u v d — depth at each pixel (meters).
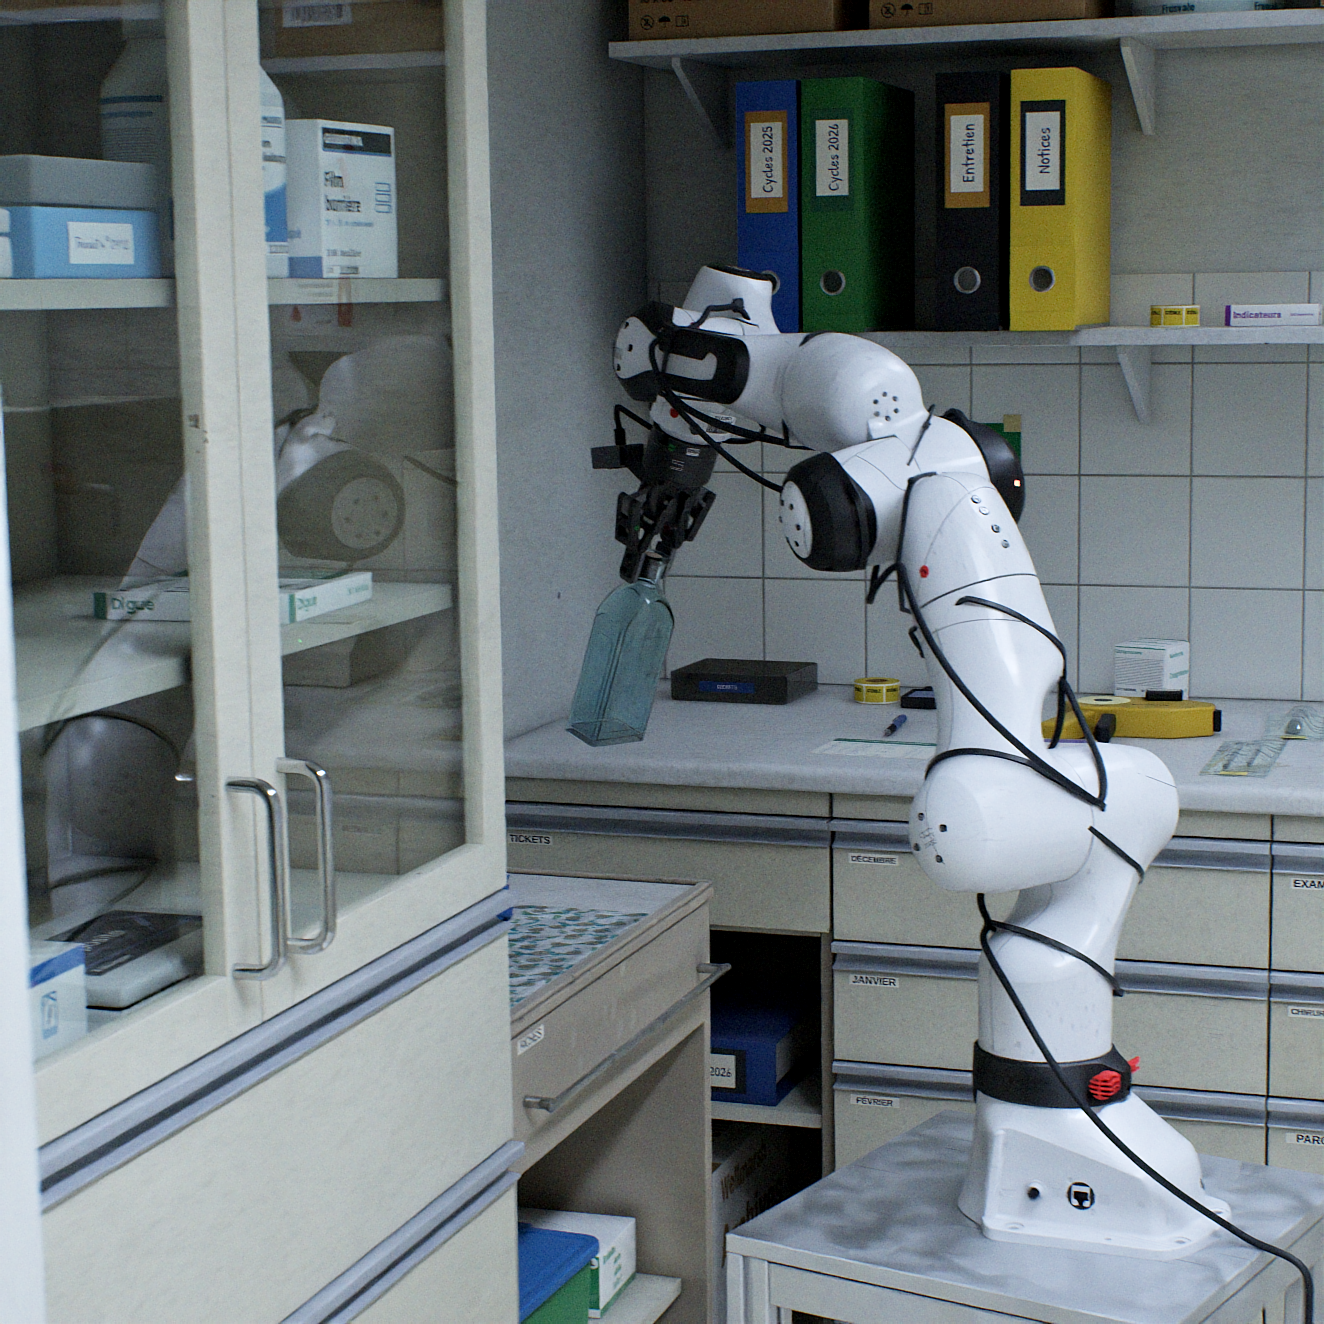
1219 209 3.478
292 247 1.979
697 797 3.170
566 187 3.447
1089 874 2.157
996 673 2.147
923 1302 2.074
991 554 2.175
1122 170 3.513
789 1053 3.339
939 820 2.092
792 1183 3.860
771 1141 3.520
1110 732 3.188
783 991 3.466
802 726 3.388
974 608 2.163
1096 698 3.332
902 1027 3.123
